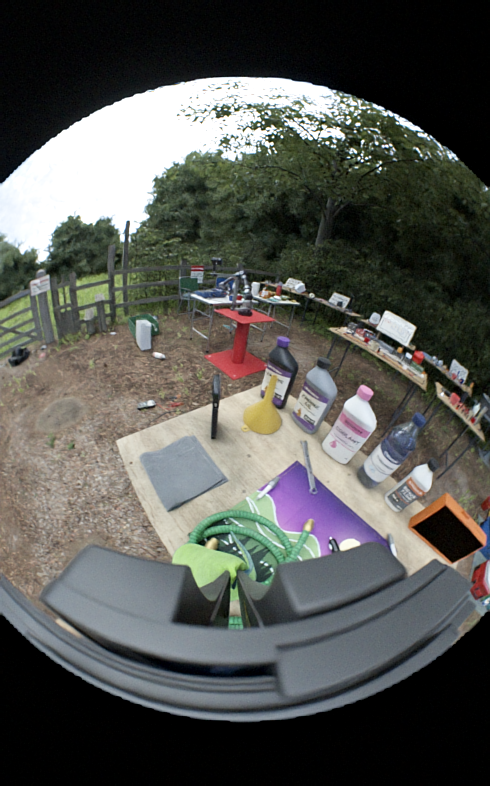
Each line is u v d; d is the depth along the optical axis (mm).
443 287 3365
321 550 321
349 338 1816
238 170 3245
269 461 500
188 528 335
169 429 528
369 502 420
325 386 500
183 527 334
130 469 409
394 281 5163
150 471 400
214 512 373
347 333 1949
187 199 9239
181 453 468
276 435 575
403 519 368
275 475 469
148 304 4109
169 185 8454
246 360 2607
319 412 537
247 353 2776
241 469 470
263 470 476
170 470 426
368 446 1712
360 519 380
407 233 3746
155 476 393
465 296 2492
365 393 410
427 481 308
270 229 7695
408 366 1616
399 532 338
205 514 366
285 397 637
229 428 569
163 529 321
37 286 1642
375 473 421
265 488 424
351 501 423
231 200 7391
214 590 51
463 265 2090
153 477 391
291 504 409
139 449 458
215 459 481
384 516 383
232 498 406
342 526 367
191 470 438
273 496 422
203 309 4269
